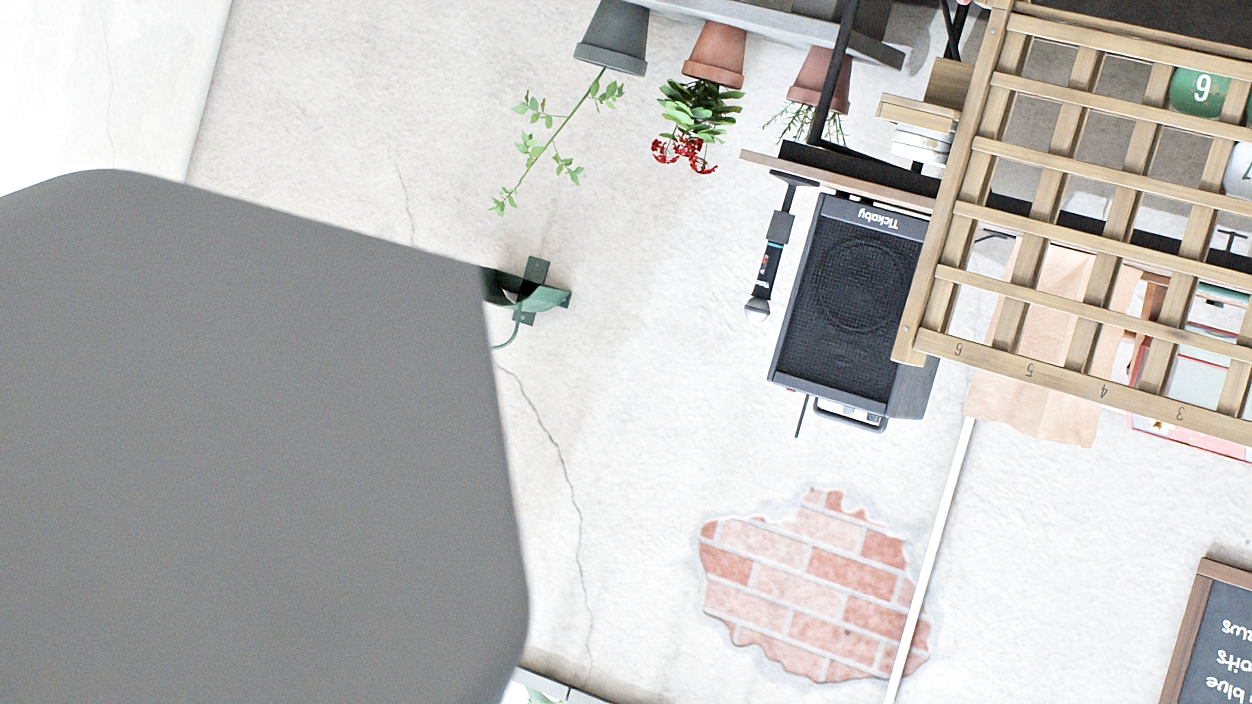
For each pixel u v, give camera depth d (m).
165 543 0.056
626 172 6.033
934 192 4.889
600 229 6.055
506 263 6.172
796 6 5.477
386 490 0.062
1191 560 5.332
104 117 6.328
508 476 0.066
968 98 3.363
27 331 0.064
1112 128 5.479
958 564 5.571
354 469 0.063
